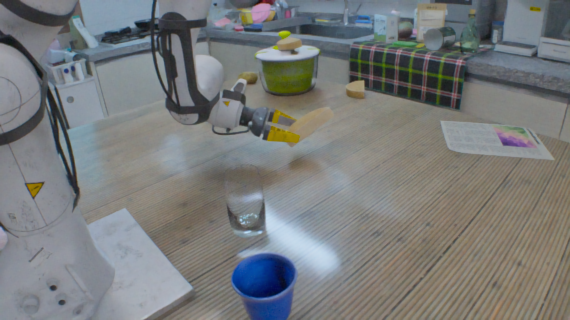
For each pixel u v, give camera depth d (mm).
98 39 2671
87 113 2272
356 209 689
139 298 497
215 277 551
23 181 386
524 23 1439
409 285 509
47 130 399
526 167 778
